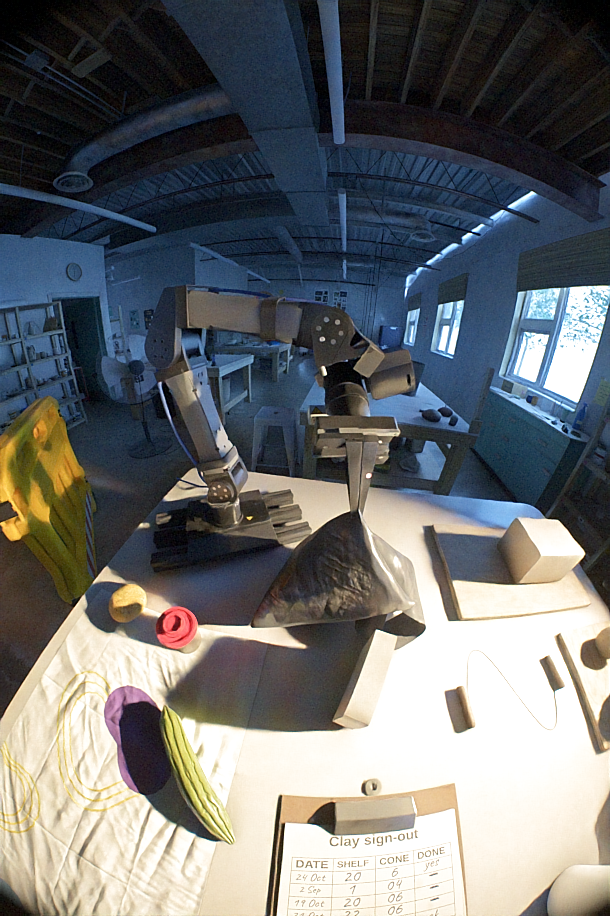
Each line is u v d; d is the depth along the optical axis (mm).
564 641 288
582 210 913
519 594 392
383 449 304
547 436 1626
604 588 1036
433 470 1850
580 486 1543
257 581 442
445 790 147
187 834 96
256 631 357
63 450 1217
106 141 696
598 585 1070
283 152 1220
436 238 3820
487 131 790
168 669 277
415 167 1903
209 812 116
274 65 397
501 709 228
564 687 224
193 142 1105
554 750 146
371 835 111
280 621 323
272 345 5391
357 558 287
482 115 721
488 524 603
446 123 850
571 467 1475
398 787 163
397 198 2736
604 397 1314
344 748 212
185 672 280
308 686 287
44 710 157
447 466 1590
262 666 307
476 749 187
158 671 271
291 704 263
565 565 368
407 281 8533
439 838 94
